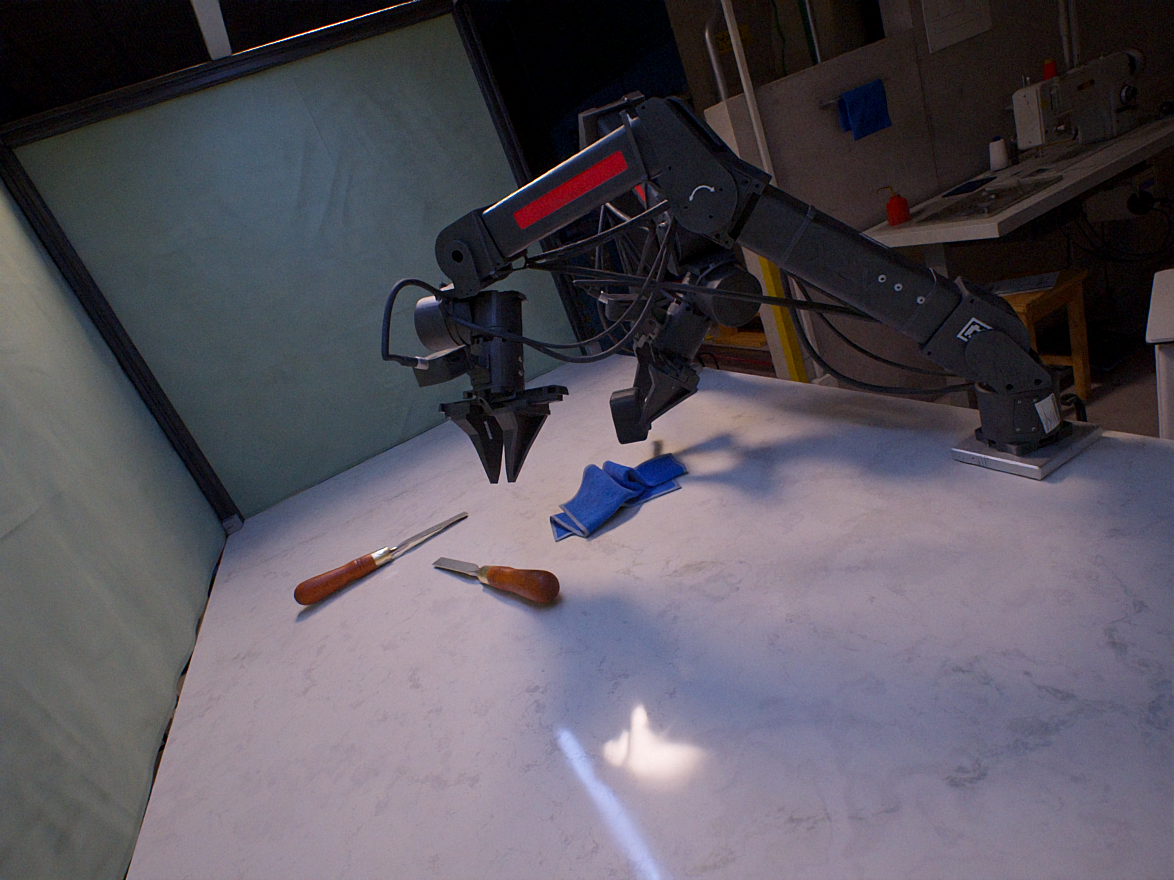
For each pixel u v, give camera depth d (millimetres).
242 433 1330
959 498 566
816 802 369
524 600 677
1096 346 2336
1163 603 401
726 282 713
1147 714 345
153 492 1046
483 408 723
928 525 549
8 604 560
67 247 1131
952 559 503
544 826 421
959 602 462
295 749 591
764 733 424
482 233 645
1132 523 468
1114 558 446
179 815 566
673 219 646
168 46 5703
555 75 8078
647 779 425
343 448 1411
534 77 8582
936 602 470
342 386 1385
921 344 567
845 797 366
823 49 2894
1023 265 2664
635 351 871
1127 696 358
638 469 841
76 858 484
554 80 8157
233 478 1337
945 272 2117
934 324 548
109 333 1180
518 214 629
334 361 1369
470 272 663
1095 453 552
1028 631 419
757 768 403
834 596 514
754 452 787
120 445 1010
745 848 361
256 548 1158
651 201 785
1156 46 2708
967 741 369
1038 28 2439
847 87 2172
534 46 8216
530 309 1505
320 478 1406
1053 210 1855
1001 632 426
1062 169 2046
